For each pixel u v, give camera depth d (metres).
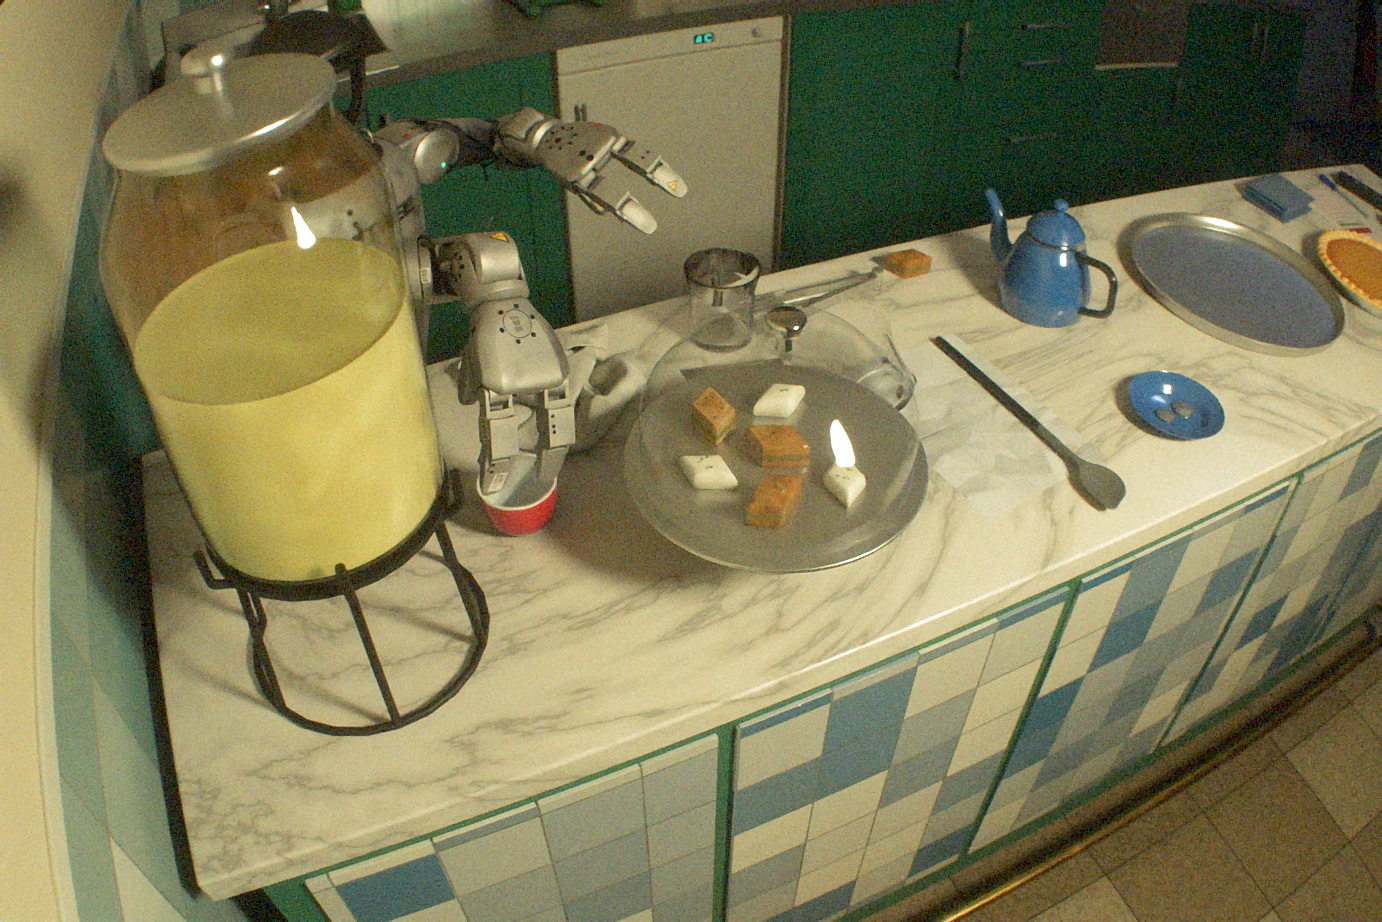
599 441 1.078
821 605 0.935
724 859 1.172
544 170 2.262
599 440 1.079
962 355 1.178
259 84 0.546
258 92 0.539
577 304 2.565
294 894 0.861
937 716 1.147
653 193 2.443
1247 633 1.506
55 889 0.470
